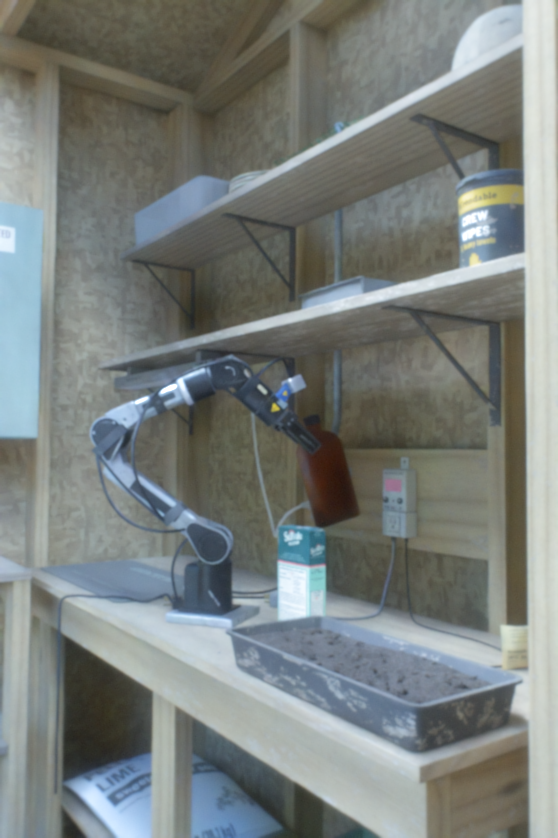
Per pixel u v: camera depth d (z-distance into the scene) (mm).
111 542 2161
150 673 1291
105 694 2134
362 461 1599
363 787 828
